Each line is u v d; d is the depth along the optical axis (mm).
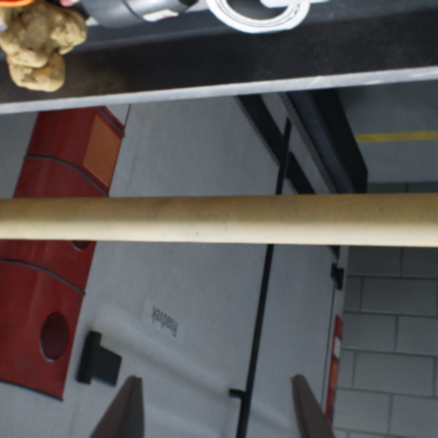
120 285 1313
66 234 679
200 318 1637
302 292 2383
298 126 2354
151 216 631
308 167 2444
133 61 614
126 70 613
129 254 1343
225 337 1774
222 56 576
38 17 569
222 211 602
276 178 2131
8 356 1049
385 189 3881
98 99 617
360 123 3366
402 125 3317
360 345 3579
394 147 3519
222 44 581
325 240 573
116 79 613
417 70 499
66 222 671
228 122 1786
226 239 612
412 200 539
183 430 1570
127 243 1336
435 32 505
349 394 3501
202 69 578
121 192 1319
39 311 1088
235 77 561
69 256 1159
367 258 3757
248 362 1922
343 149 2693
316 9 542
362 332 3602
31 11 569
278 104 2145
